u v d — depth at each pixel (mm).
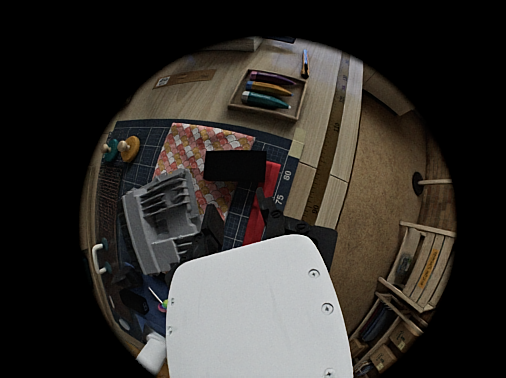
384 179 1173
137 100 201
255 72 191
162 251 237
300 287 58
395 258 1344
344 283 1349
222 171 224
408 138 1082
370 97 993
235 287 63
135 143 213
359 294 1395
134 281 251
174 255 240
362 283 1368
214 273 72
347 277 1337
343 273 1325
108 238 263
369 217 1235
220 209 264
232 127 238
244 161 223
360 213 1224
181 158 242
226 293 61
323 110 238
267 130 245
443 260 613
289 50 198
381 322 1143
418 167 1152
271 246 80
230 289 63
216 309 56
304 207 274
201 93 219
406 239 1158
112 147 205
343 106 236
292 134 248
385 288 1418
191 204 252
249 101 215
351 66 206
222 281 67
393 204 1223
